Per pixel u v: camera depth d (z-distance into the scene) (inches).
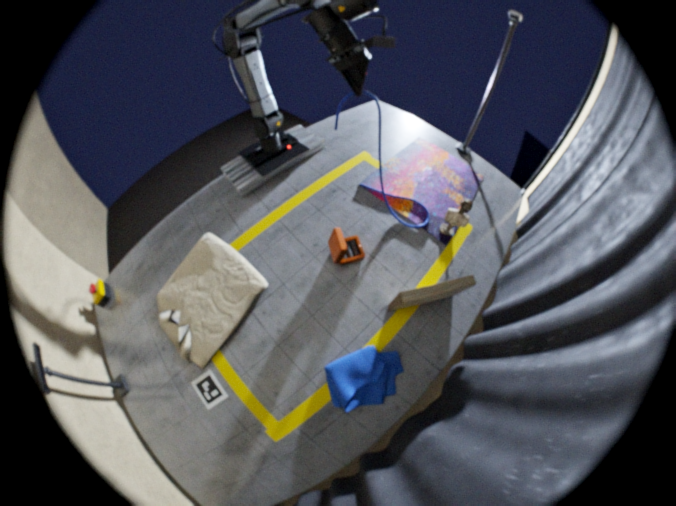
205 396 12.42
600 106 7.33
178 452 7.86
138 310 15.40
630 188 3.45
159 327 15.02
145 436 7.32
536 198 23.52
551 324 7.15
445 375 16.83
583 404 1.98
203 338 14.97
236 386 13.50
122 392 9.17
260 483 8.13
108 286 15.82
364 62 12.56
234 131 80.60
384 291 18.82
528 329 8.98
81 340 8.43
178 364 13.51
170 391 11.76
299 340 16.25
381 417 12.89
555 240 11.54
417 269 20.03
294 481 8.84
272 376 14.41
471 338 15.45
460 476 3.80
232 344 15.47
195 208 22.94
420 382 14.47
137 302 15.85
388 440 13.11
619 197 4.61
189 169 67.61
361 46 10.74
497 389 7.93
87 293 14.10
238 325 16.44
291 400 13.45
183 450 8.26
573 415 2.11
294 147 26.31
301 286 18.76
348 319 17.40
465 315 17.57
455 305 18.12
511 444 3.77
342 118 34.15
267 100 19.25
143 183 64.55
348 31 10.22
